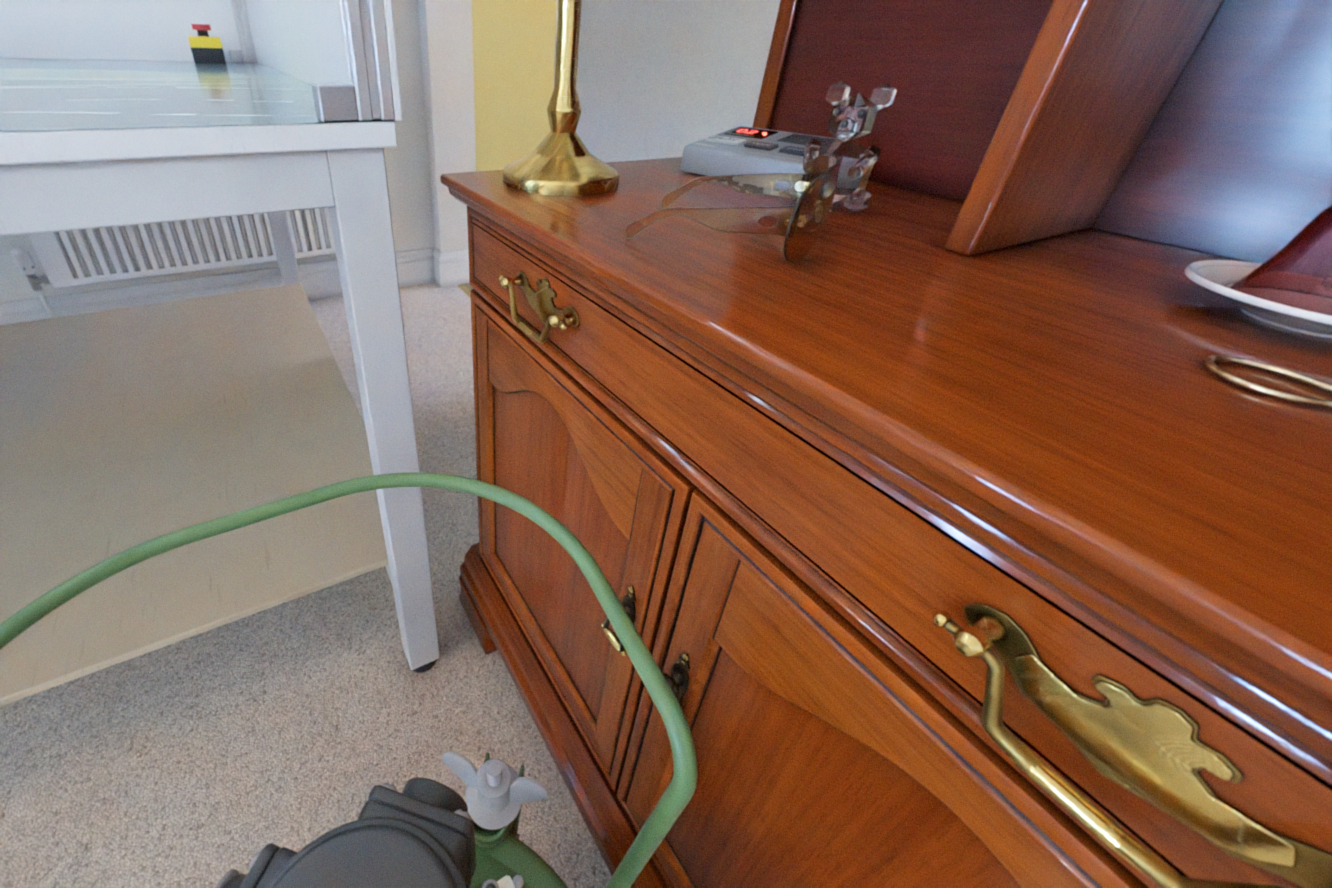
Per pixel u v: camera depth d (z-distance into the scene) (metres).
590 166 0.543
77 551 0.794
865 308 0.314
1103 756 0.197
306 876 0.210
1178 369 0.262
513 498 0.354
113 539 0.814
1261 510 0.179
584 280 0.432
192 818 0.720
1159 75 0.403
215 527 0.327
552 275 0.479
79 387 1.158
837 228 0.459
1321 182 0.376
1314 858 0.158
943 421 0.218
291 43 0.855
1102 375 0.254
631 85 1.030
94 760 0.774
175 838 0.702
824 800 0.341
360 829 0.223
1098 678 0.194
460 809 0.244
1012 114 0.360
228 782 0.756
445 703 0.855
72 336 1.350
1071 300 0.334
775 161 0.566
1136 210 0.456
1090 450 0.205
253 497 0.897
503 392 0.668
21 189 0.381
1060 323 0.304
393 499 0.682
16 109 0.454
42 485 0.906
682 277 0.348
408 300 2.184
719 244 0.411
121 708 0.835
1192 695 0.174
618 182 0.571
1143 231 0.456
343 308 2.100
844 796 0.325
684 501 0.385
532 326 0.538
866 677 0.283
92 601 0.725
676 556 0.418
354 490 0.361
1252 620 0.144
